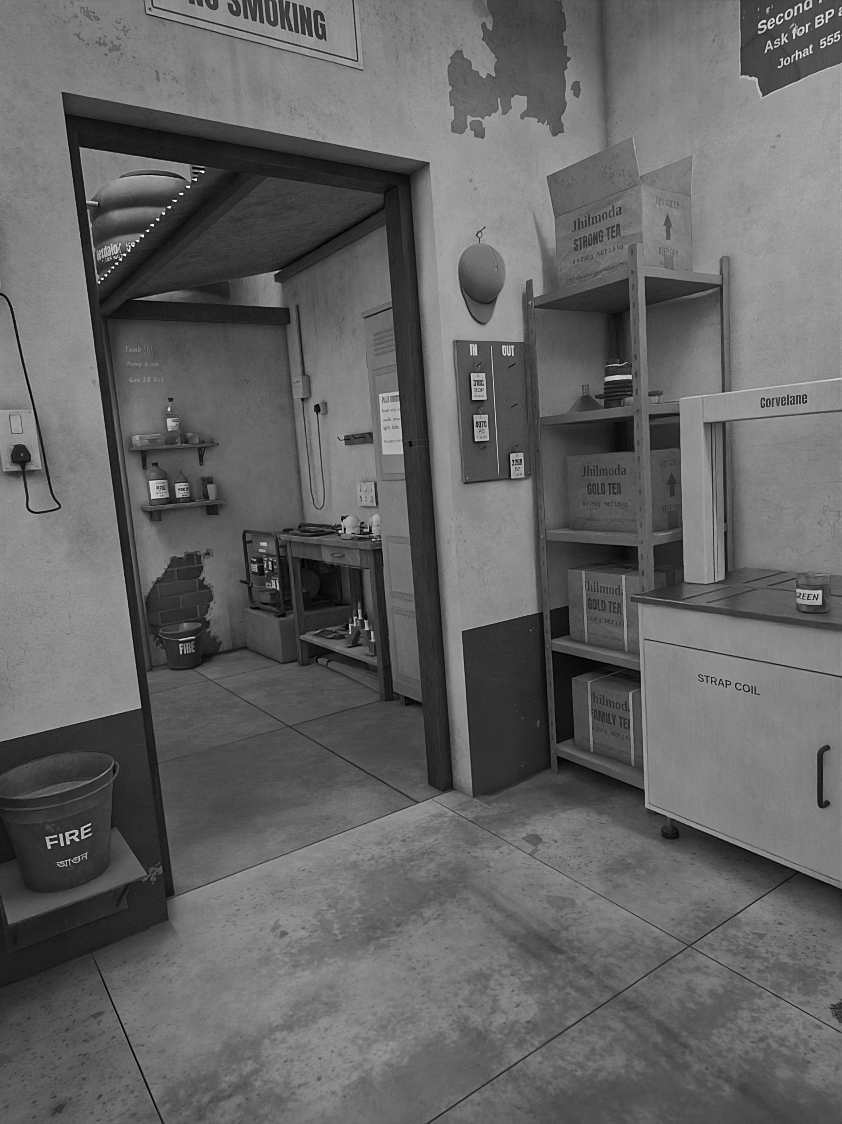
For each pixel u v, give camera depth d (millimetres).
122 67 1829
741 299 2431
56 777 1822
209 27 1935
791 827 1895
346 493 4759
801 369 2304
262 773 2985
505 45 2476
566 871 2137
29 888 1674
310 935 1933
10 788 1737
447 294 2420
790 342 2320
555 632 2806
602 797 2568
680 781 2163
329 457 4878
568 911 1952
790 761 1873
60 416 1807
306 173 2258
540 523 2667
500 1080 1444
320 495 5057
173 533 4805
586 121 2708
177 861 2353
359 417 4499
